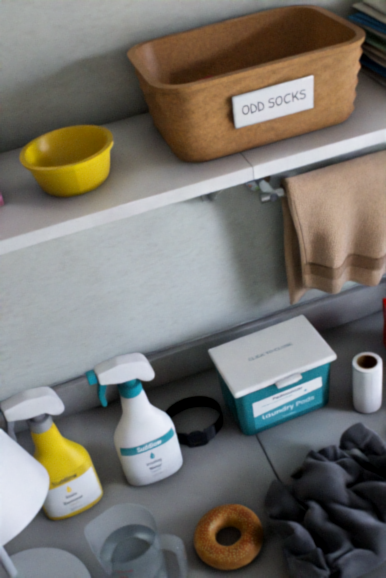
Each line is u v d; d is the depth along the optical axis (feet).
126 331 4.103
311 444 3.814
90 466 3.584
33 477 2.704
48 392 3.274
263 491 3.624
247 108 2.749
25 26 3.015
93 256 3.757
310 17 3.164
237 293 4.194
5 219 2.777
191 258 3.954
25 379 4.076
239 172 2.798
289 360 3.772
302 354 3.792
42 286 3.765
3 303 3.750
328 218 3.689
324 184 3.604
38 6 2.985
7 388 4.073
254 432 3.901
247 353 3.865
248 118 2.780
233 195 3.808
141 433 3.557
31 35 3.043
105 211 2.716
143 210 2.764
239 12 3.261
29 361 4.013
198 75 3.219
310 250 3.802
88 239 3.691
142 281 3.941
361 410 3.914
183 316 4.168
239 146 2.873
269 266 4.154
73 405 4.226
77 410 4.258
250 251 4.051
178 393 4.274
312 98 2.814
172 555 3.410
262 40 3.227
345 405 3.994
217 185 2.801
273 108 2.786
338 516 3.238
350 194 3.683
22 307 3.800
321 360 3.739
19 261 3.640
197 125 2.750
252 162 2.832
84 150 3.005
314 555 3.068
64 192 2.795
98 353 4.131
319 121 2.923
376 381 3.777
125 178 2.890
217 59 3.210
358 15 3.232
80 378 4.174
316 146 2.857
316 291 4.376
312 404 3.934
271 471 3.715
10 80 3.123
